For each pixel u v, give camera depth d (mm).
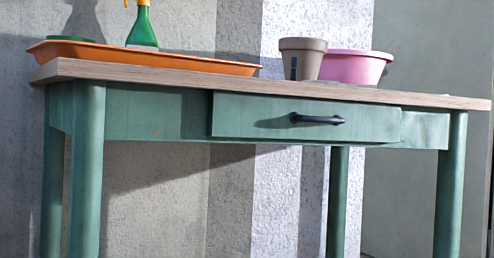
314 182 1604
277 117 933
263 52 1492
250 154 1490
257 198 1509
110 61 807
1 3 1165
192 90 872
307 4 1555
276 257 1552
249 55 1470
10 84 1182
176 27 1362
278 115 934
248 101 902
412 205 2572
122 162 1313
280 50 1152
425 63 2523
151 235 1361
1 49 1170
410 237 2579
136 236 1341
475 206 2263
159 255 1374
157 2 1334
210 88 845
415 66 2578
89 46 781
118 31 1291
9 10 1173
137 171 1333
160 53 829
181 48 1372
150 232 1359
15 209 1202
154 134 845
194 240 1420
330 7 1596
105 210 1300
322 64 1301
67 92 913
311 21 1566
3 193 1188
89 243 799
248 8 1461
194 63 879
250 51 1471
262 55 1491
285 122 942
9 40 1176
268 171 1522
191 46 1385
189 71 825
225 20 1429
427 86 2509
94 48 786
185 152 1393
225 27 1430
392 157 2696
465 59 2326
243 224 1491
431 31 2497
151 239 1361
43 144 1187
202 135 886
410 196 2584
